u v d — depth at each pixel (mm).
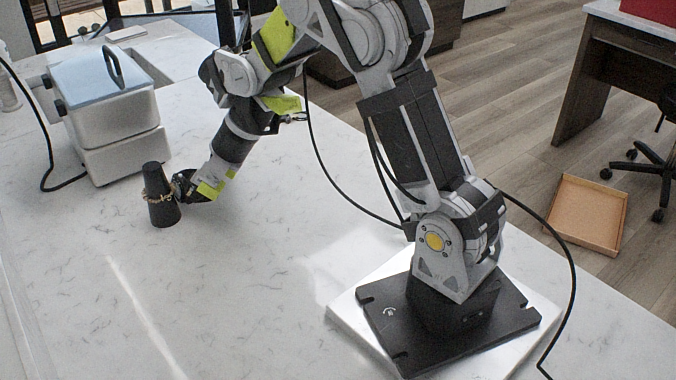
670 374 492
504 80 3159
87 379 489
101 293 585
